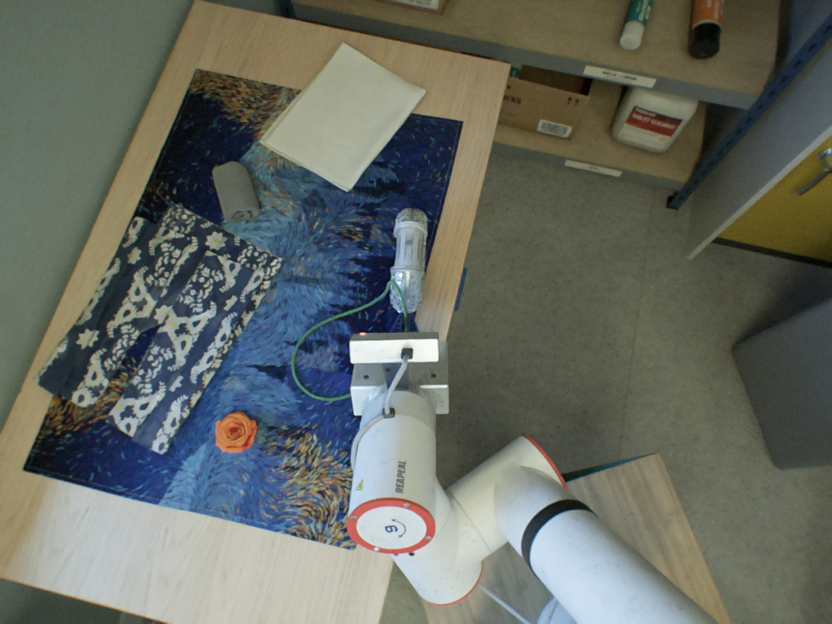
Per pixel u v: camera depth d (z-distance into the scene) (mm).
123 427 876
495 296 1858
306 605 819
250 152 1031
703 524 1661
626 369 1792
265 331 935
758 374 1688
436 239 986
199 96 1065
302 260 972
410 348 608
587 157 1839
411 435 582
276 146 1030
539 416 1747
